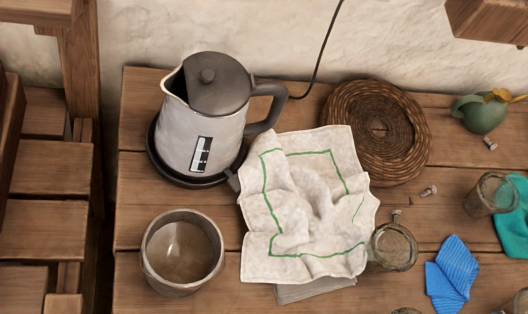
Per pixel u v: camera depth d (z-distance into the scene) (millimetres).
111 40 994
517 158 1184
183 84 915
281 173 977
